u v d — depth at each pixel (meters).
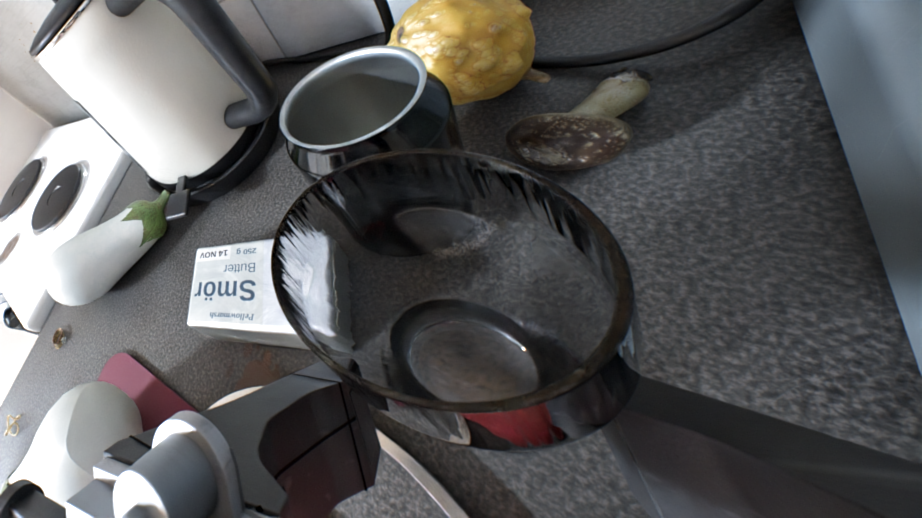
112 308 0.351
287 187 0.274
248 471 0.059
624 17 0.178
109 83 0.260
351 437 0.087
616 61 0.165
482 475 0.132
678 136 0.143
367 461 0.086
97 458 0.188
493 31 0.168
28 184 0.753
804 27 0.127
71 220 0.505
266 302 0.191
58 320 0.413
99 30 0.237
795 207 0.116
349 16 0.291
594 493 0.114
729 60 0.144
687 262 0.125
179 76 0.266
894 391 0.092
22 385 0.393
